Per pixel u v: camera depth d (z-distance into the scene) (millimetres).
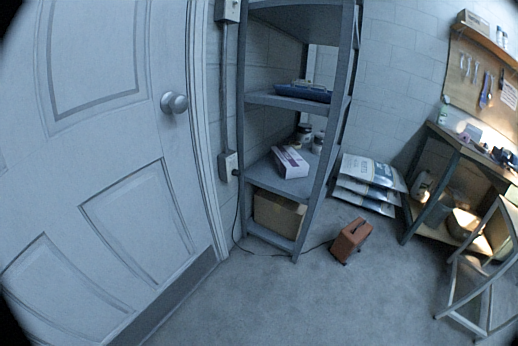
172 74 373
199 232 681
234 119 682
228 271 872
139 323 393
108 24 168
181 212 559
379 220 1267
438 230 899
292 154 906
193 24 343
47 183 146
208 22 389
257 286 811
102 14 142
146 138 371
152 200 436
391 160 1416
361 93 1314
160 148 420
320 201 1287
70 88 157
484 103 633
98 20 142
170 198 514
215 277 827
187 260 662
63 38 93
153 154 404
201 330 553
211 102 540
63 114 162
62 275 155
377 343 472
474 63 582
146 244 436
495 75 463
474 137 657
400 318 560
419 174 1202
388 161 1436
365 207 1330
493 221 668
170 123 425
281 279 856
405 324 517
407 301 641
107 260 300
